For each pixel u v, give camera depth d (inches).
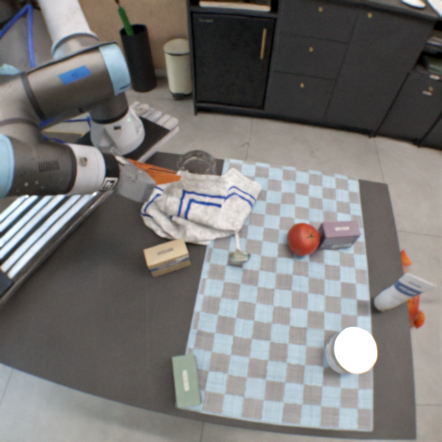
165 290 20.51
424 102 61.68
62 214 22.20
